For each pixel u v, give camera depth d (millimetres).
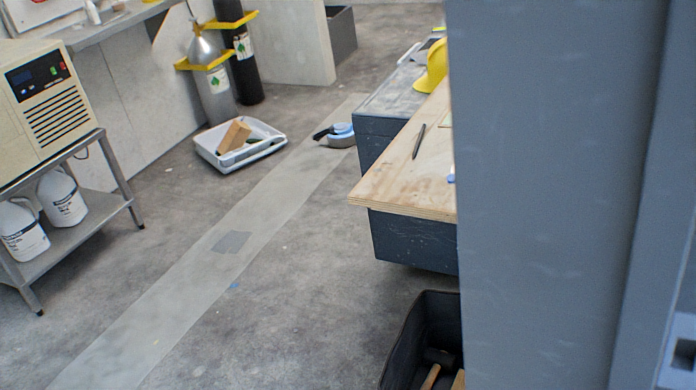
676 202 482
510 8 470
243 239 2576
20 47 2251
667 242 507
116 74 3059
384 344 1939
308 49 3840
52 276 2567
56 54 2235
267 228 2621
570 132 508
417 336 1780
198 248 2573
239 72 3712
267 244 2519
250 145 3159
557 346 667
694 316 556
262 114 3707
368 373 1848
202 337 2100
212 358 2006
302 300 2184
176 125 3510
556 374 695
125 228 2811
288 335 2043
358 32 4829
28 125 2179
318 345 1982
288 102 3805
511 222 595
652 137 460
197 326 2153
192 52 3345
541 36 471
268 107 3787
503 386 754
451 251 1976
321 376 1867
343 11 4203
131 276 2476
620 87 465
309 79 3982
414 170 1050
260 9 3832
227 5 3466
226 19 3513
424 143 1128
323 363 1911
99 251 2677
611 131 490
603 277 581
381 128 1811
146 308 2284
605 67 462
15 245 2322
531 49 482
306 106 3704
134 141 3236
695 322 559
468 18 492
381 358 1891
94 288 2445
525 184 561
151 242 2672
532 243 598
